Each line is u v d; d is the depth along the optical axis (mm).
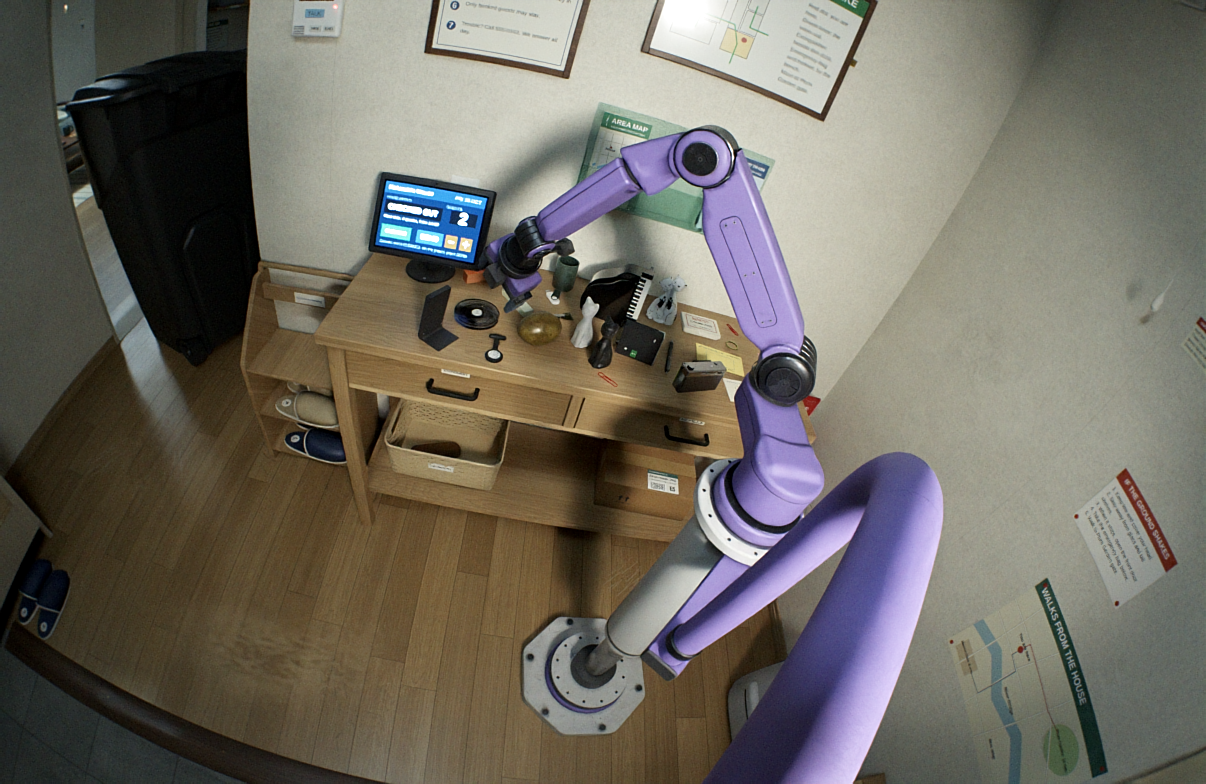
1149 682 359
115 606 909
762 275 536
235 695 924
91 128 852
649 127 958
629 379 1018
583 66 883
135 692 785
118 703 734
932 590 943
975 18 683
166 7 1160
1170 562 396
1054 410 716
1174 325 446
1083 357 655
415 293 1030
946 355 1054
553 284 1186
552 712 1147
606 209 596
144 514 1138
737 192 491
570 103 943
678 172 503
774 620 1544
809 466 542
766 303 553
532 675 1208
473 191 959
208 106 1097
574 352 1032
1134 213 517
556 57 860
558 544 1583
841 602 119
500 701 1171
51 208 927
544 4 776
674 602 723
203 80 953
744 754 86
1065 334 703
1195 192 364
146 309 1470
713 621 376
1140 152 475
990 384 900
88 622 829
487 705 1153
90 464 1142
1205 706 230
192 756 752
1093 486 596
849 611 114
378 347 887
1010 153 841
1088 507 597
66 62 2583
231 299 1632
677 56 850
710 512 586
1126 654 427
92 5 2466
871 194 1057
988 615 764
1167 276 456
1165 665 341
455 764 1012
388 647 1183
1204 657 271
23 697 547
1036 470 739
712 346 1201
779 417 600
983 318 940
